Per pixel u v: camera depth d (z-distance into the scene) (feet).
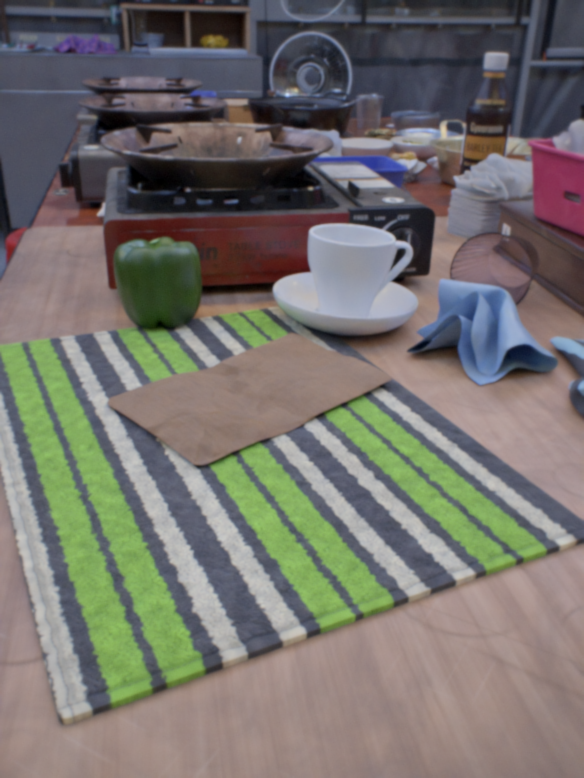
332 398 1.949
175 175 2.690
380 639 1.255
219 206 2.698
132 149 3.050
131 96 4.966
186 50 11.198
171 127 3.271
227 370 2.120
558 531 1.504
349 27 12.946
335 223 2.708
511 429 1.898
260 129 3.143
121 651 1.205
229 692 1.153
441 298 2.345
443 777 1.035
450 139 5.144
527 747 1.079
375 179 3.168
